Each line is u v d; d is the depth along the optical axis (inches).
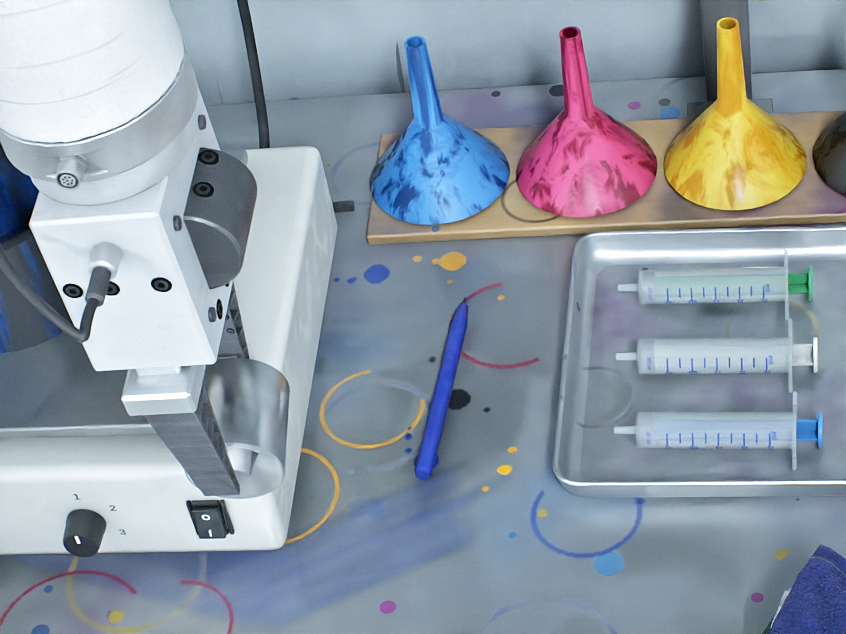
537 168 49.82
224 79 55.55
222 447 33.83
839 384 44.80
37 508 42.65
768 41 53.15
